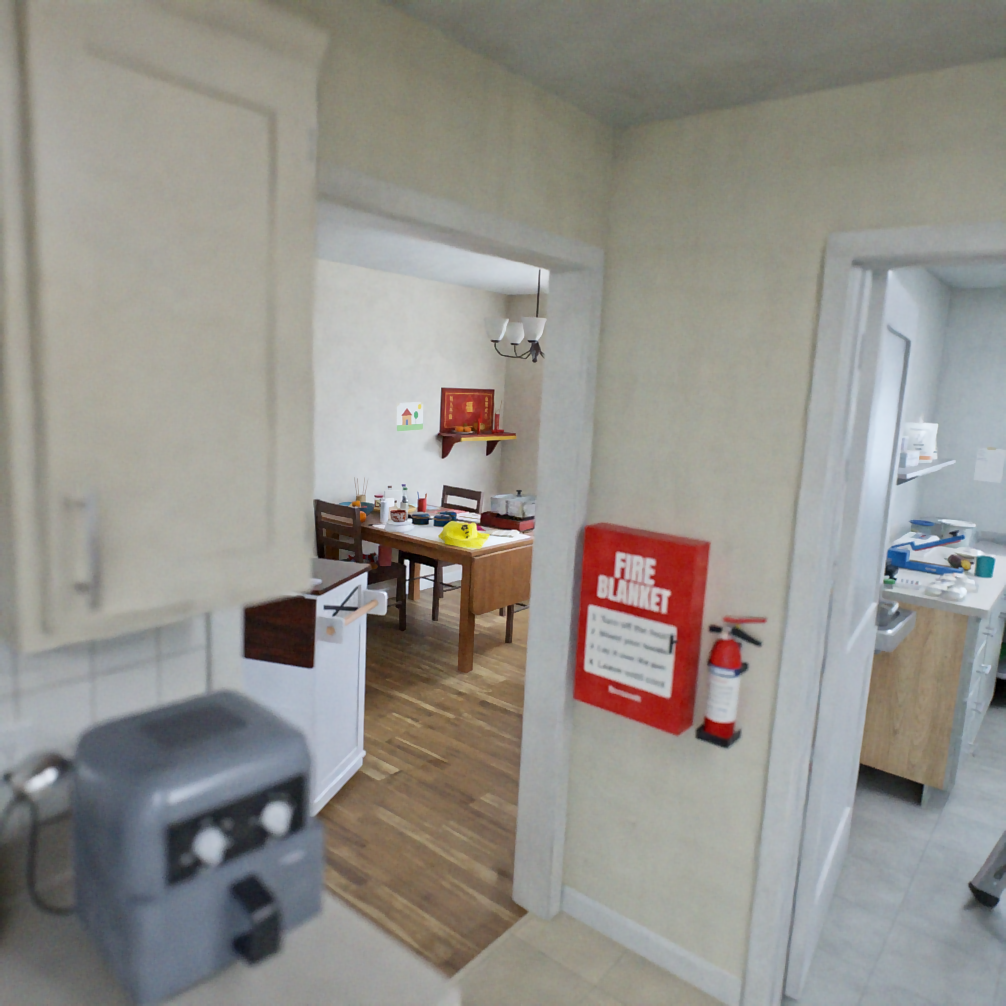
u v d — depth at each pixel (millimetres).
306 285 1051
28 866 1162
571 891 2494
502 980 2213
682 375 2096
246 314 994
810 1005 2180
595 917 2436
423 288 5756
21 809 1155
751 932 2099
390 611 5579
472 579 4325
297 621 2758
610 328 2223
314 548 5284
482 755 3524
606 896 2416
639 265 2147
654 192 2099
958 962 2378
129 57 833
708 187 2003
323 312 5074
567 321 2208
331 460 5296
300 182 1021
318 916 1150
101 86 823
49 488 830
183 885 952
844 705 2347
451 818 3010
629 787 2325
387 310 5508
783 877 2044
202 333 951
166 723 1080
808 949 2239
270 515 1064
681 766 2207
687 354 2081
